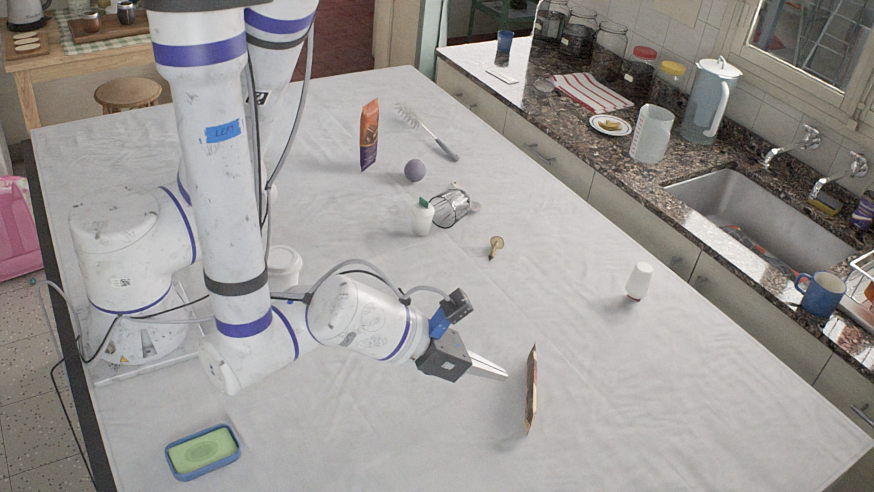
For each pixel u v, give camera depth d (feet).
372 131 6.017
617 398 4.329
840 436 4.205
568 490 3.748
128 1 9.359
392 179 6.129
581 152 6.810
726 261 5.606
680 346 4.767
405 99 7.449
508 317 4.842
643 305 5.087
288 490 3.578
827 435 4.206
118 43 8.882
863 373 4.722
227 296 3.120
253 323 3.247
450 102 7.499
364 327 3.287
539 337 4.711
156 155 6.079
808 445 4.129
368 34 16.654
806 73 6.457
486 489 3.709
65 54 8.488
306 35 3.072
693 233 5.852
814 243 6.434
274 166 6.114
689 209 6.160
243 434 3.831
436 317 3.624
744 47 6.960
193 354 4.215
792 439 4.161
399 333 3.404
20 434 6.770
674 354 4.697
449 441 3.946
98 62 8.869
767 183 6.754
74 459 6.636
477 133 6.984
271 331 3.380
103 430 3.727
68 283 4.644
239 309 3.177
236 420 3.903
